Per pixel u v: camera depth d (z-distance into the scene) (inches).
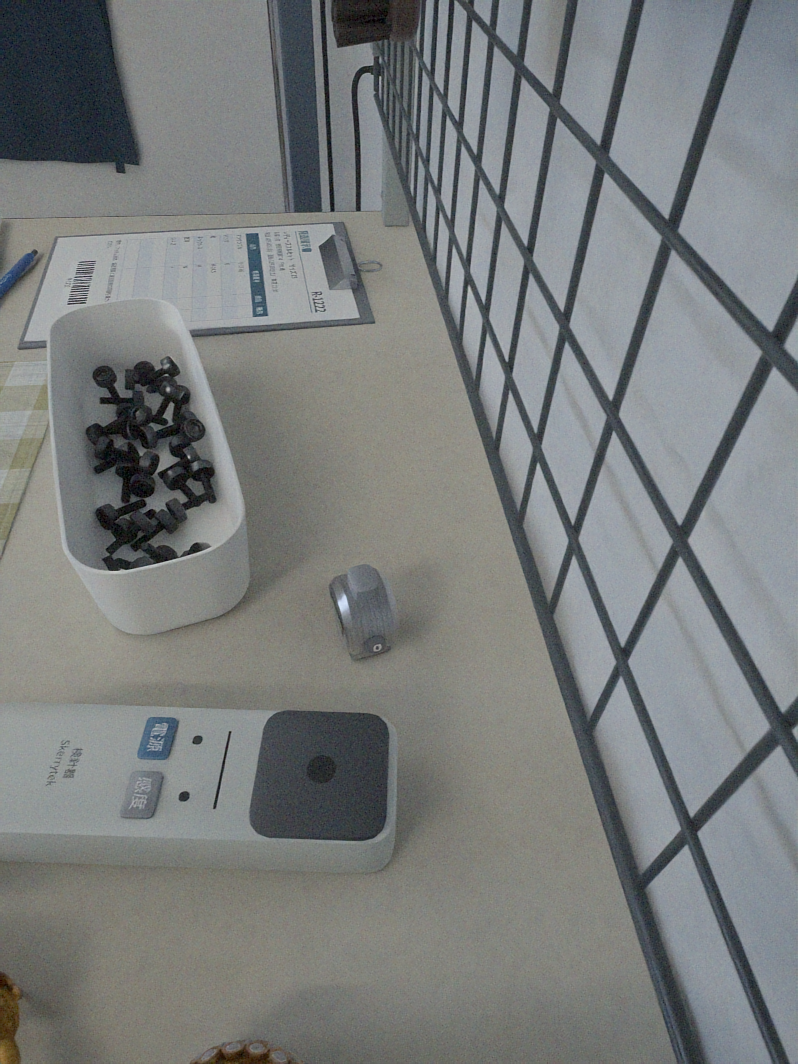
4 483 19.64
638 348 7.06
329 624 16.66
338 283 27.54
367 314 26.51
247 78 66.63
